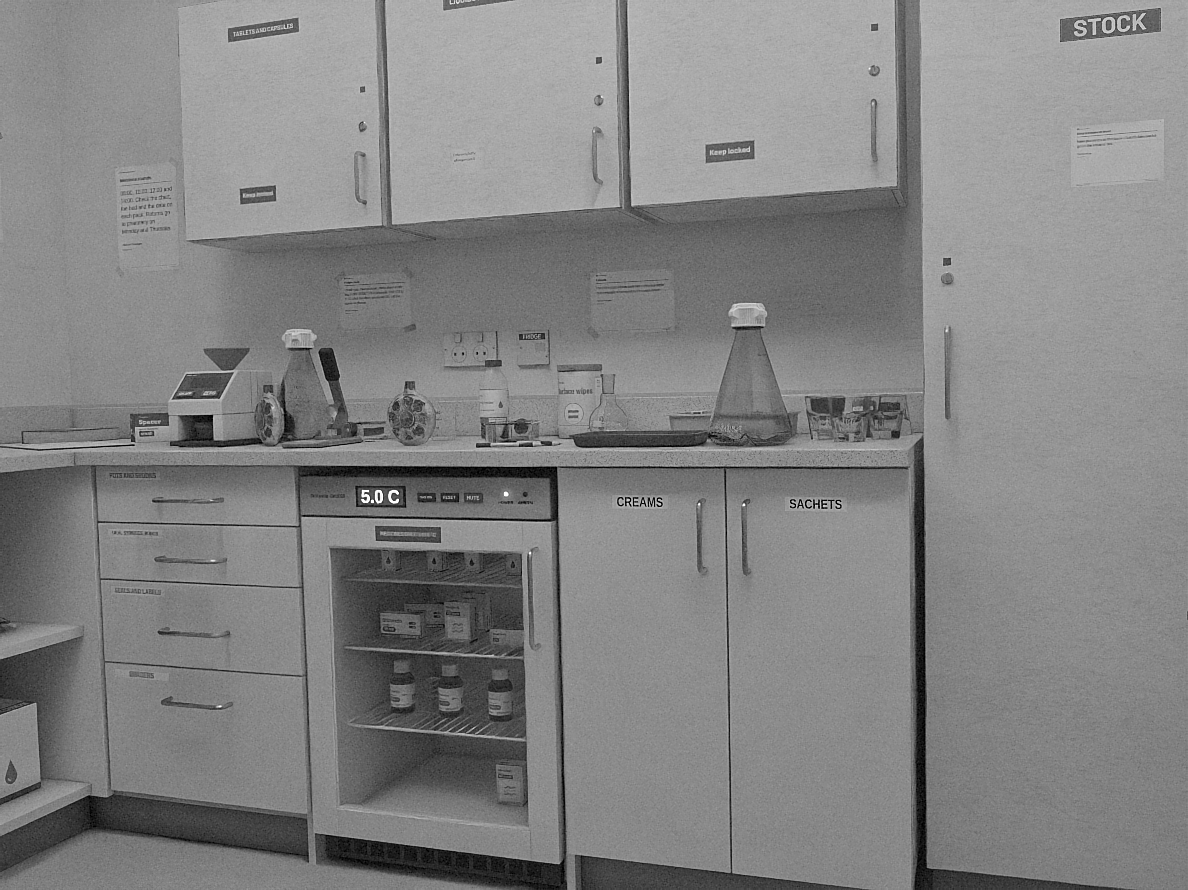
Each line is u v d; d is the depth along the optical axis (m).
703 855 2.121
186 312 3.135
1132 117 1.923
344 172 2.642
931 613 2.079
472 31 2.517
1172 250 1.914
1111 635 1.980
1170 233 1.914
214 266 3.097
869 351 2.538
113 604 2.543
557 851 2.221
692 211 2.492
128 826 2.632
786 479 2.030
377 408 2.924
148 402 3.195
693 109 2.364
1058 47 1.954
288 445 2.432
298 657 2.390
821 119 2.279
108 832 2.631
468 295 2.852
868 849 2.019
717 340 2.650
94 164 3.211
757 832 2.084
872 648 1.997
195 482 2.451
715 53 2.342
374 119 2.609
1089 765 2.004
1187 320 1.913
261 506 2.398
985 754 2.061
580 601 2.173
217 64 2.740
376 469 2.512
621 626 2.149
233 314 3.085
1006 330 2.009
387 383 2.942
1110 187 1.940
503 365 2.832
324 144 2.655
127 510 2.515
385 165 2.631
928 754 2.095
